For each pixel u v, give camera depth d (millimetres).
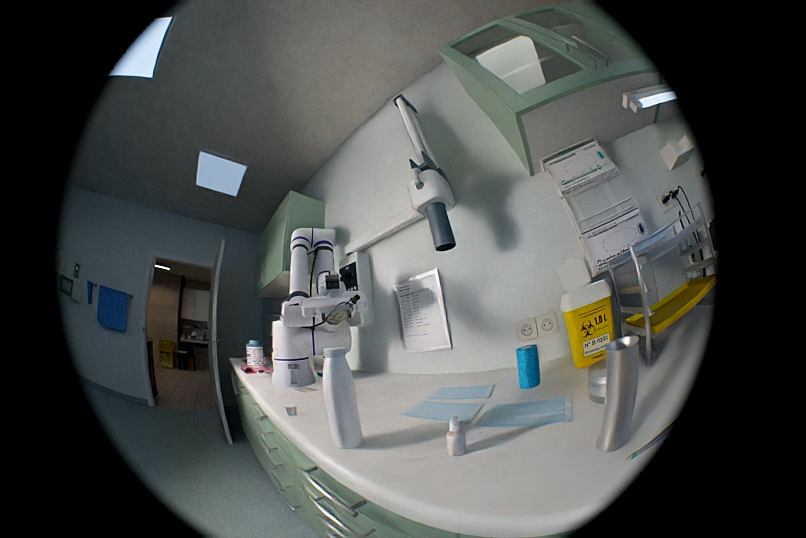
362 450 229
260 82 906
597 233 354
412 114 957
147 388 820
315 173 1964
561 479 53
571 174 417
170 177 1289
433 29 718
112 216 854
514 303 569
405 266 916
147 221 1422
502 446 167
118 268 934
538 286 522
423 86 1061
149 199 1353
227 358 1940
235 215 2318
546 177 534
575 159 403
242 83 848
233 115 1071
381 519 129
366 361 973
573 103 260
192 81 589
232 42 495
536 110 320
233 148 1377
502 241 633
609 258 321
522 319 538
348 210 1337
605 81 138
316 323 716
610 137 309
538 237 544
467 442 208
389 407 425
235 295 2345
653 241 189
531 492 60
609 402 76
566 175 429
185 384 2027
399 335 866
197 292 4297
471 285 688
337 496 202
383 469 174
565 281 415
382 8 563
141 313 1138
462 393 427
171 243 1729
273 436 449
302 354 739
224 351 1947
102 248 685
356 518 155
